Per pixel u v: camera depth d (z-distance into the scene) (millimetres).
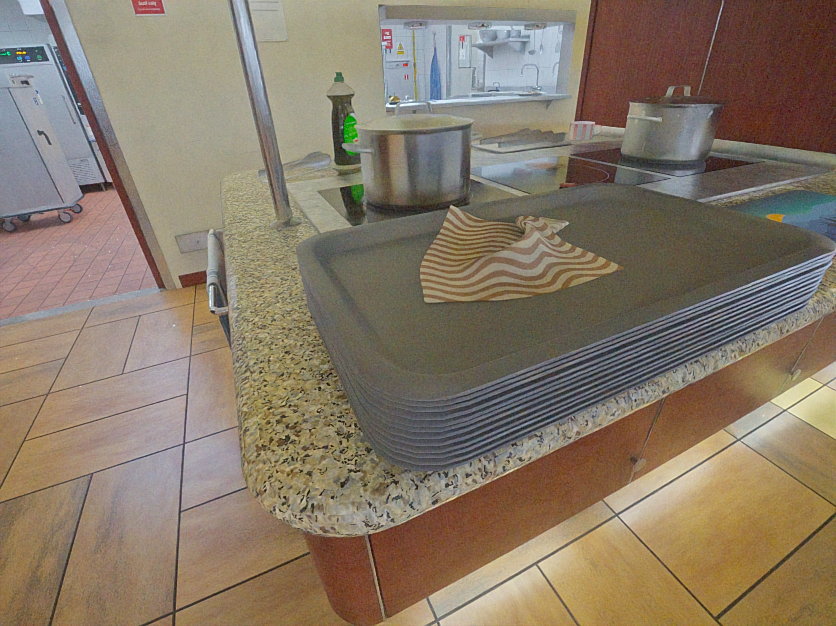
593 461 874
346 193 922
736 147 1202
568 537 1098
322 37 2281
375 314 337
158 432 1501
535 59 4658
